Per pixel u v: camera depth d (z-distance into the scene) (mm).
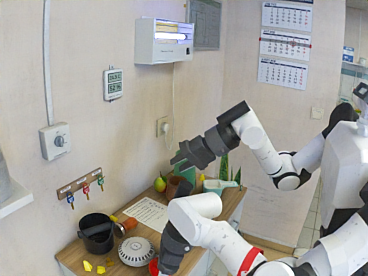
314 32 1327
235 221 1138
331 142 580
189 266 762
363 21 2799
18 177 600
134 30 879
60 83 668
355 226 347
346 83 3249
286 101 1561
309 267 364
